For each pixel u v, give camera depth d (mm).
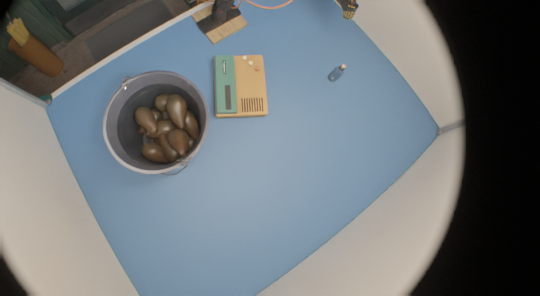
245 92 833
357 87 878
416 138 828
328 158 814
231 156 820
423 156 785
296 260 736
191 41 930
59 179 706
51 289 416
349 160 812
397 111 854
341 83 882
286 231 759
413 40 748
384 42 878
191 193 791
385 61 907
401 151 817
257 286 719
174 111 674
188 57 913
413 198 607
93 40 1922
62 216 614
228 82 825
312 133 836
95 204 784
